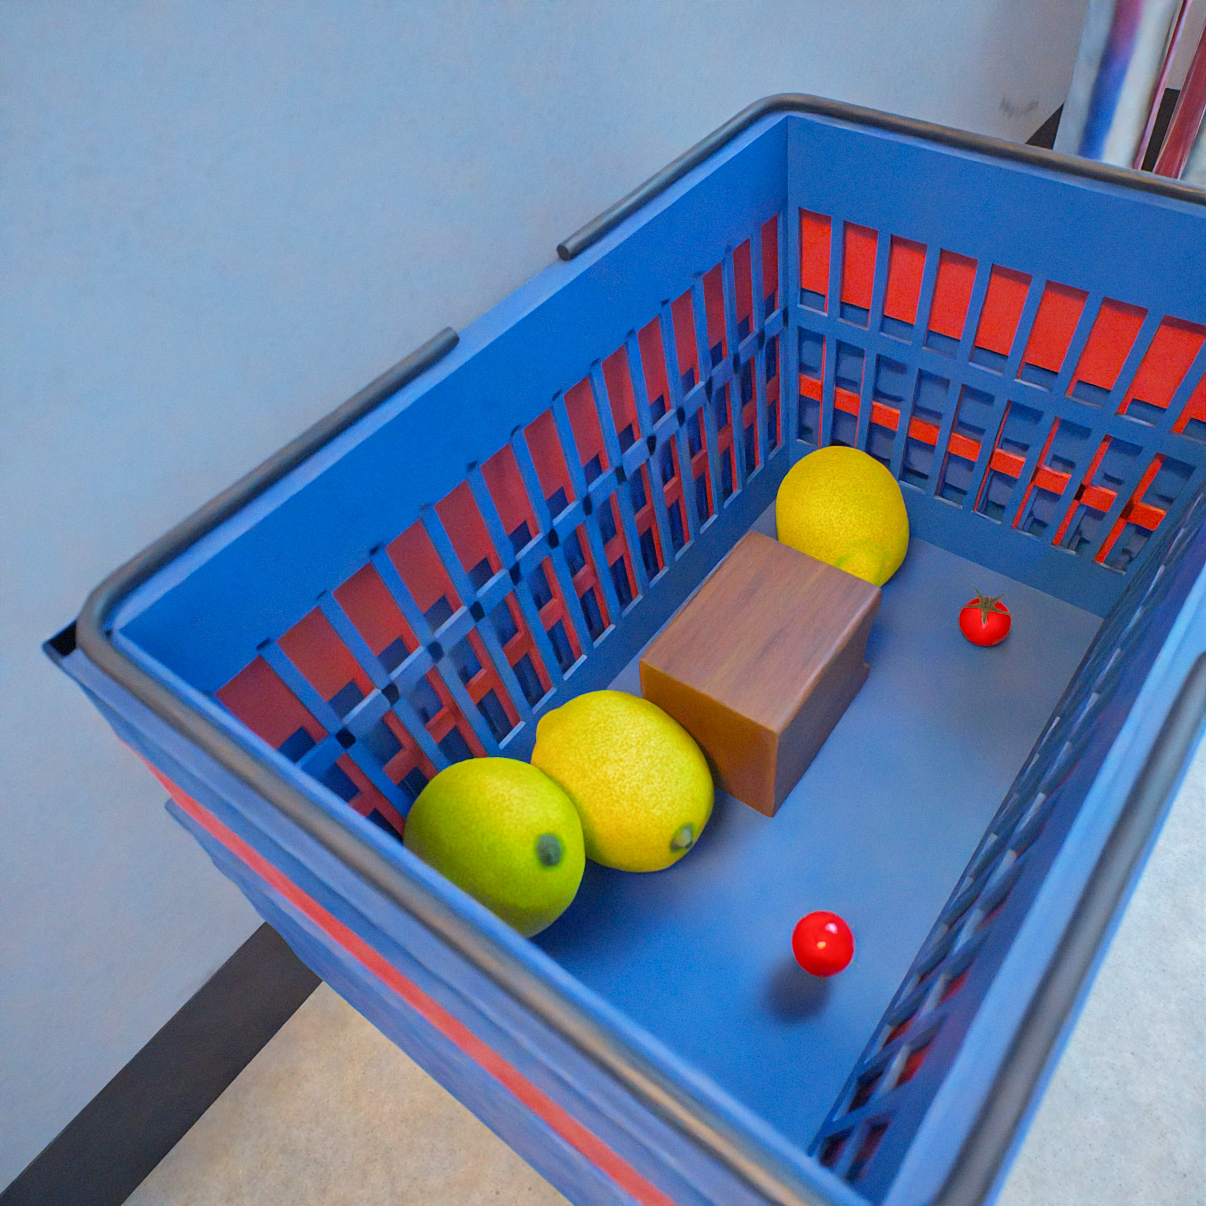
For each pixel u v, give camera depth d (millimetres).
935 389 569
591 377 467
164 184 359
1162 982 626
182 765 287
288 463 360
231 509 348
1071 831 254
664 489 559
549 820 407
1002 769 508
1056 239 474
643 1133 216
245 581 352
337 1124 606
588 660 535
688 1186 214
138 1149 577
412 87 428
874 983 444
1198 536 369
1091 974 231
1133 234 453
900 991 424
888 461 634
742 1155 205
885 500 544
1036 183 466
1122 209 450
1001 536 578
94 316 359
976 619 543
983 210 488
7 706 395
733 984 448
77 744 430
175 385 396
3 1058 469
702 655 473
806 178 535
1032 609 573
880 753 519
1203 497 437
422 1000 300
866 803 501
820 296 582
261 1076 627
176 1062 572
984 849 448
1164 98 1198
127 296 366
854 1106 409
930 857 480
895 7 749
